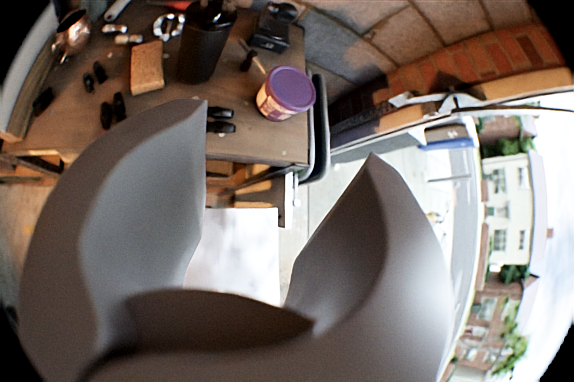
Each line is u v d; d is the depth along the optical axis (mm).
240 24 354
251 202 830
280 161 390
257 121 368
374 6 329
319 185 1576
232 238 322
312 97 339
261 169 715
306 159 420
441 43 381
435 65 449
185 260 85
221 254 311
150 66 235
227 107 339
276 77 305
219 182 741
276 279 357
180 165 54
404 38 425
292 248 1420
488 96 321
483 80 315
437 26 317
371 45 501
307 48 557
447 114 483
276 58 399
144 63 228
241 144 350
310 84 341
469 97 353
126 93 237
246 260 331
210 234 304
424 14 293
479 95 348
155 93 268
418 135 954
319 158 603
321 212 1570
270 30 342
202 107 61
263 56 382
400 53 505
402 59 534
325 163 571
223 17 172
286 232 1404
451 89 385
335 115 932
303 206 1489
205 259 296
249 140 358
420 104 534
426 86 501
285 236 1398
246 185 723
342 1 335
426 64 480
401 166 2292
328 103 952
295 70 327
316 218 1542
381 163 67
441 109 468
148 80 236
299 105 324
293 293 86
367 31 439
